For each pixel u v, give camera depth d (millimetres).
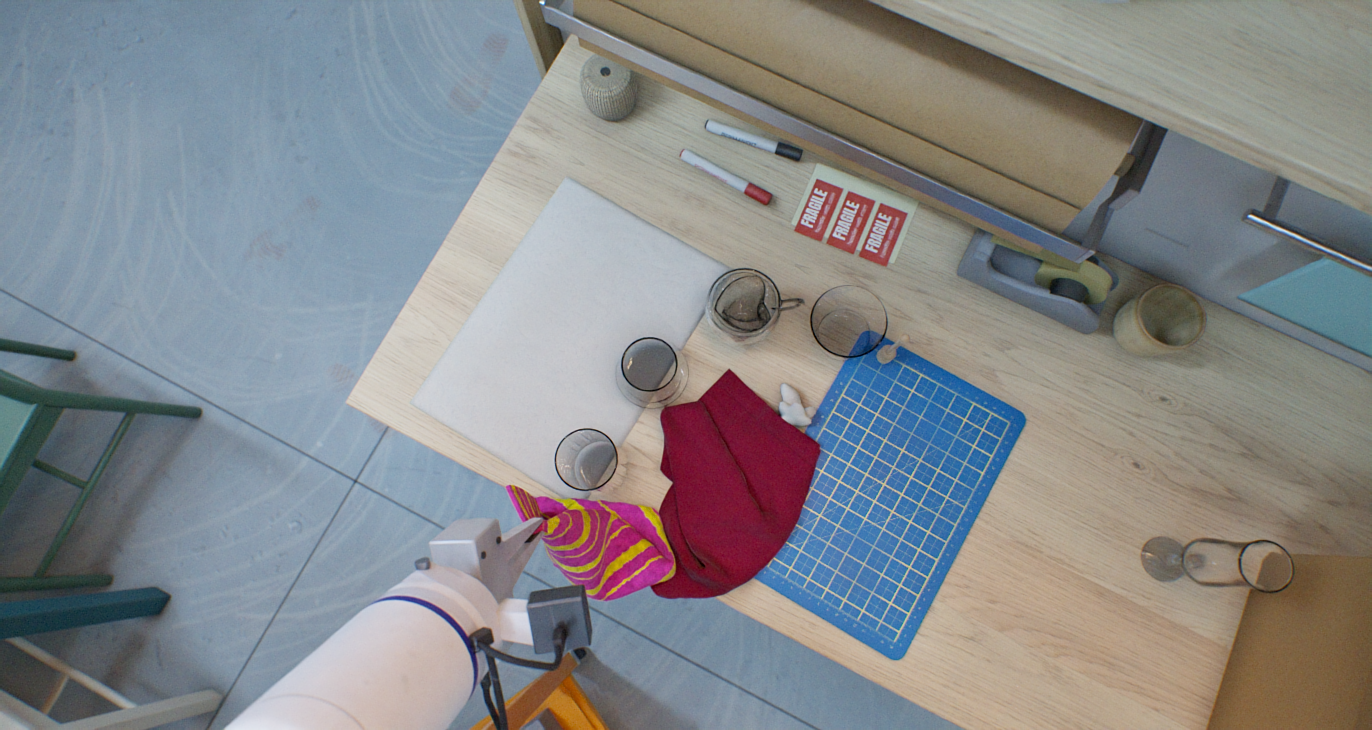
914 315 1031
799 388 1014
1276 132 495
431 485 1873
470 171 2033
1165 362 1014
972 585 962
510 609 580
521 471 998
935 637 950
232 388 1928
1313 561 877
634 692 1773
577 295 1044
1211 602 954
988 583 962
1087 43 509
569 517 825
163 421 1914
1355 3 512
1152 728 926
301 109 2076
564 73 1110
